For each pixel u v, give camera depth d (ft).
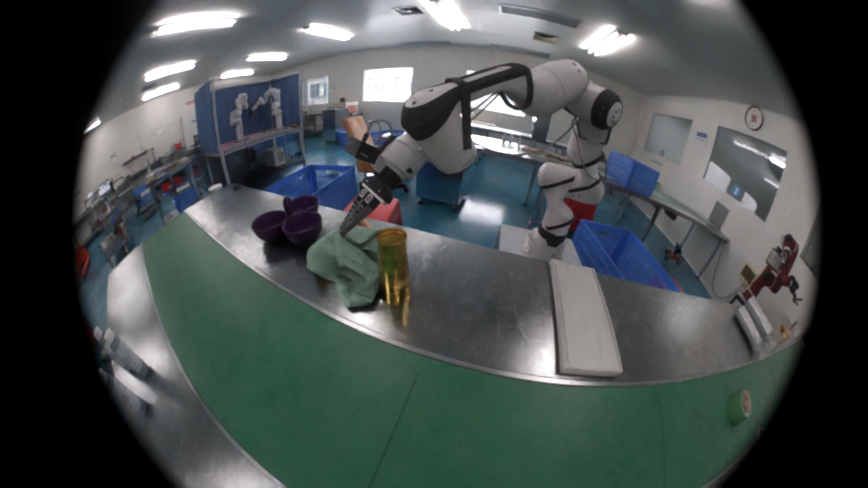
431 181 7.387
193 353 0.595
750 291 1.793
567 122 13.977
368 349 1.038
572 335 1.147
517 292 1.530
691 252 6.567
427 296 1.426
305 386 0.772
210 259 1.262
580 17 4.890
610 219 9.290
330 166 4.712
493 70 1.011
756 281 1.610
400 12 7.340
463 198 8.898
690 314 1.261
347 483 0.426
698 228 6.239
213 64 6.553
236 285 1.150
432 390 0.896
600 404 0.780
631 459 0.428
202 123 4.352
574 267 1.733
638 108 11.536
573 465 0.515
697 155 6.219
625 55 6.351
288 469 0.382
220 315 0.904
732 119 3.061
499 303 1.431
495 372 1.005
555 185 2.193
